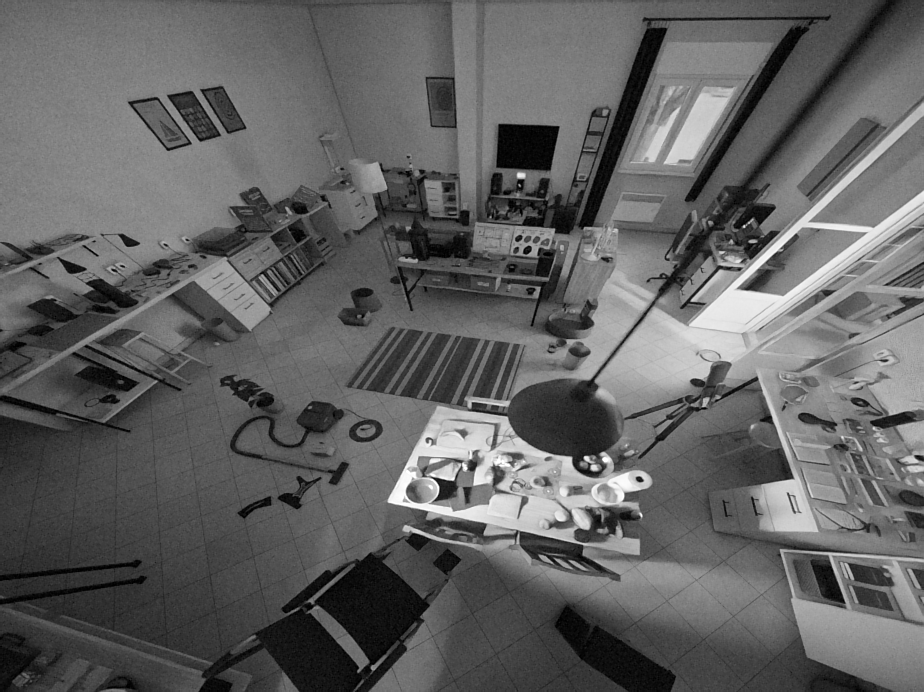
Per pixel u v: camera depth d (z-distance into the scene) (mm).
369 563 1569
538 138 4156
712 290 3440
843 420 1825
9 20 1851
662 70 3418
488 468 1624
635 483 1365
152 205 2726
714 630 1766
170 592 1899
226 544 2072
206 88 2851
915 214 2159
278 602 1863
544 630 1771
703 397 1670
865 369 2048
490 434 1759
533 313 3678
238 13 2918
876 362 1996
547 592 1888
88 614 1831
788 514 1627
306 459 2470
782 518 1652
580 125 4004
